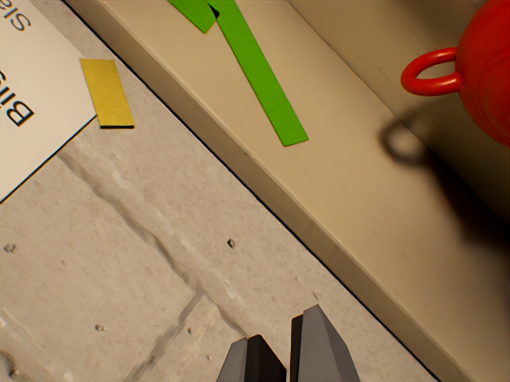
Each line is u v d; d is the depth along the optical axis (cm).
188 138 48.8
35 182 42.8
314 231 48.8
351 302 50.0
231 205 48.4
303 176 49.1
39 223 42.1
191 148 48.6
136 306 42.9
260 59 50.9
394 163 53.3
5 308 39.6
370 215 50.5
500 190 55.0
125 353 41.7
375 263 49.2
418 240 51.7
